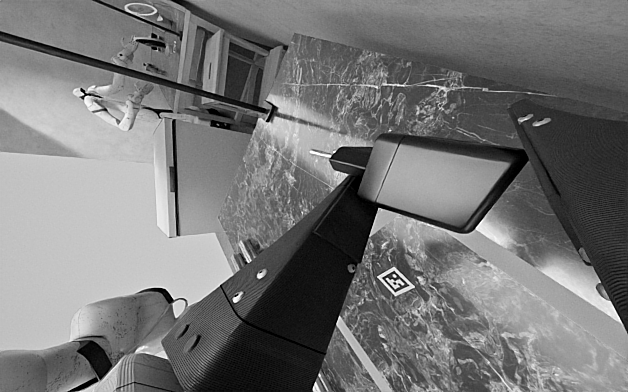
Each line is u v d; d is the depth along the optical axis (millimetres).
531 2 215
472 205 57
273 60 1381
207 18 1835
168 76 1830
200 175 1511
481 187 54
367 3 363
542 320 235
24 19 2453
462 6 266
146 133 3999
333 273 66
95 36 2783
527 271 242
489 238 266
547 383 235
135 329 426
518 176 244
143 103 3599
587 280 211
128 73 429
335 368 480
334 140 448
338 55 429
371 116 381
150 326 477
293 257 60
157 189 1744
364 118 392
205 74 1469
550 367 233
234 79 2545
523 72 365
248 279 62
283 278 56
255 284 56
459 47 376
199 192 1519
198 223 1538
